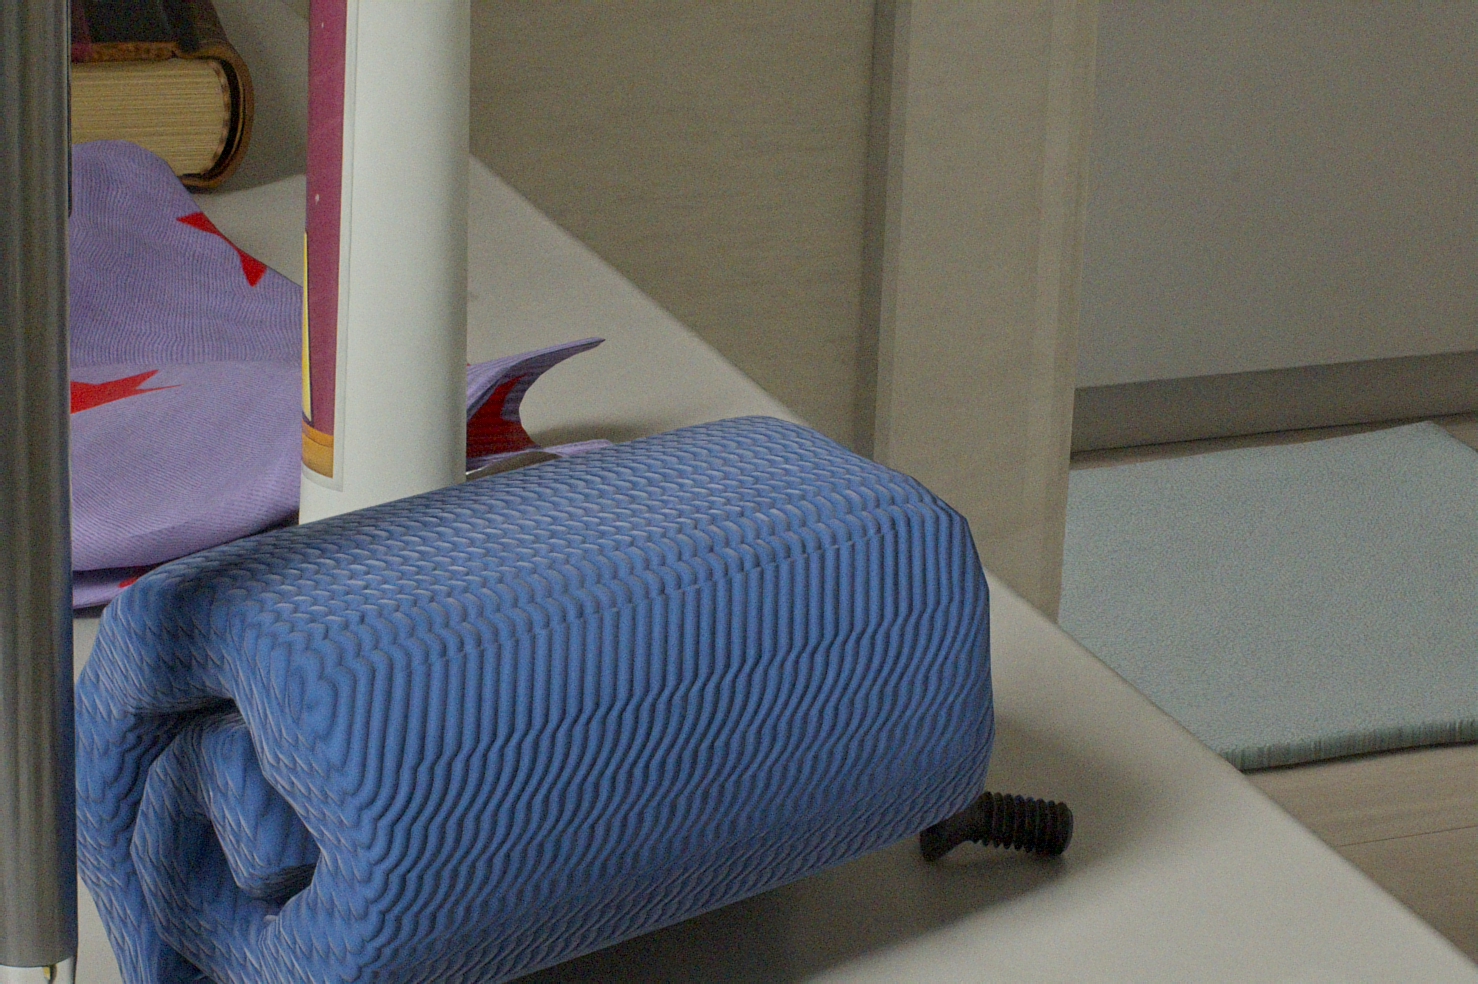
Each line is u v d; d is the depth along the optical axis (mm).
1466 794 2648
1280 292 3206
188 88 729
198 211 675
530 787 417
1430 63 3190
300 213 730
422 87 475
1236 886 491
